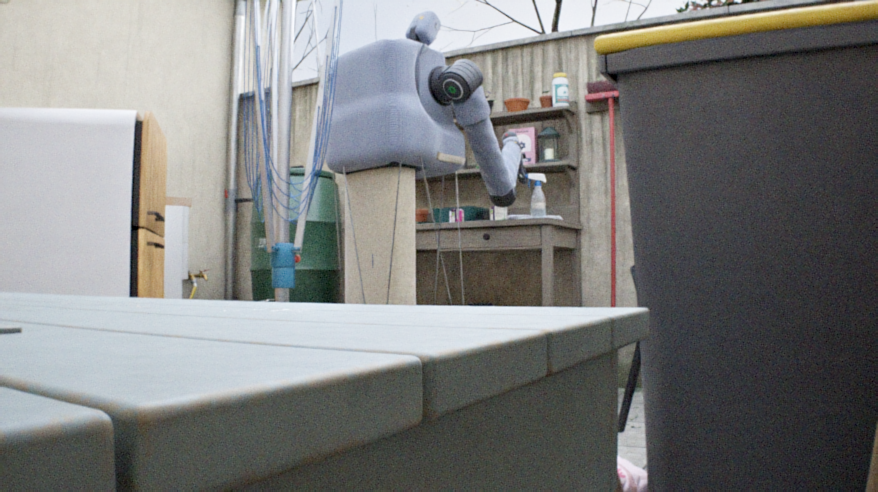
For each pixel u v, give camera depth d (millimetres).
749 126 942
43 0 3523
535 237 3207
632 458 2085
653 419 1014
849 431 869
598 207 3567
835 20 870
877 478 730
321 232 3948
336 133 2546
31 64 3469
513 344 242
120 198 1950
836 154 883
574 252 3552
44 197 1885
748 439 937
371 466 189
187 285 4434
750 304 940
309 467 165
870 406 856
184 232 2837
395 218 2381
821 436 887
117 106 3982
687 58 972
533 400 296
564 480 330
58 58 3619
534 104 3774
